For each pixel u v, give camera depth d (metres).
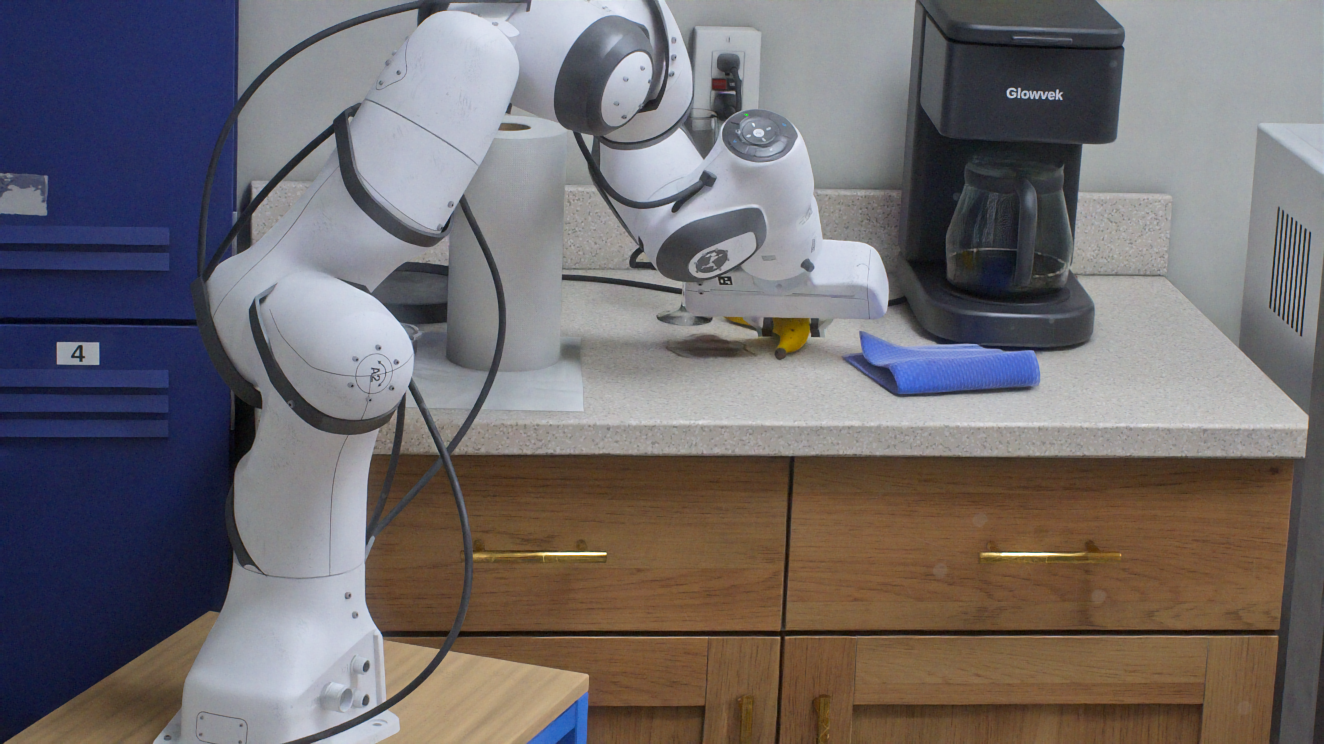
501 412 3.380
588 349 3.609
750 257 3.437
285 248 3.003
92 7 3.401
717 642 3.465
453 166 2.984
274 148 3.873
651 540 3.430
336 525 3.007
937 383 3.490
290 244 3.002
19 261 3.454
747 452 3.392
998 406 3.469
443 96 2.972
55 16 3.399
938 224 3.823
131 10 3.406
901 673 3.497
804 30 3.907
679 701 3.477
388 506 3.391
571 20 3.042
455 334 3.524
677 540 3.433
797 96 3.926
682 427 3.378
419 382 3.464
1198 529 3.493
